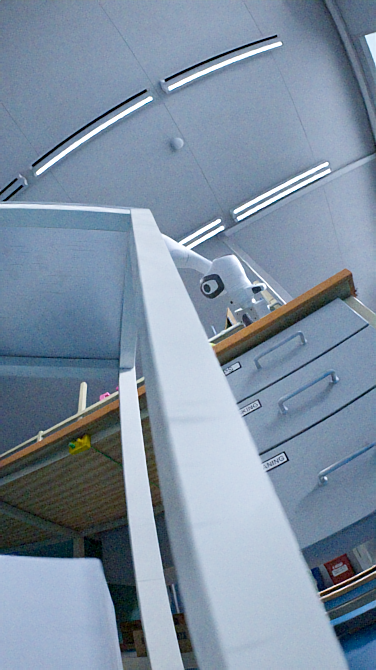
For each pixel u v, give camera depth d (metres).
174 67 1.923
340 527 0.358
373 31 1.493
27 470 0.821
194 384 0.151
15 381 3.335
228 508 0.096
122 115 2.026
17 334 0.597
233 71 2.013
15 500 0.960
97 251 0.541
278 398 0.586
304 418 0.525
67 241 0.516
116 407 0.759
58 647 0.074
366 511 0.354
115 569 1.220
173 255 1.109
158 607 0.275
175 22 1.679
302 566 0.078
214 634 0.058
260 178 2.635
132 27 1.648
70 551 1.266
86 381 3.567
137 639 0.546
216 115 2.229
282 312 0.704
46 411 3.718
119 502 1.083
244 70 2.019
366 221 3.123
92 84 1.876
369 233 3.226
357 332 0.598
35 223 0.451
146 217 0.463
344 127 2.440
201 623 0.067
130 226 0.450
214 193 2.641
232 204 2.736
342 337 0.605
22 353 0.626
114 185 2.412
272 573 0.075
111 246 0.542
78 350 0.655
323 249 3.227
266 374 0.645
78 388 3.604
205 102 2.146
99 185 2.381
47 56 1.636
